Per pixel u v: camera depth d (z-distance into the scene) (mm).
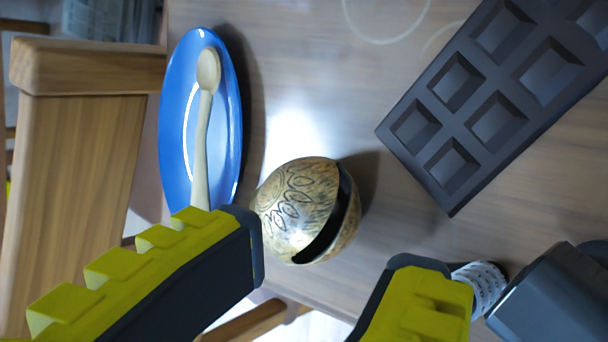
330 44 339
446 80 289
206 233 140
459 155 289
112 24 1660
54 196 465
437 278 121
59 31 1978
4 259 468
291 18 355
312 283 368
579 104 261
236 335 787
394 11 311
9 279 469
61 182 464
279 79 366
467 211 298
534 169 276
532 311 205
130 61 459
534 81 264
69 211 482
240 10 380
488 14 277
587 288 200
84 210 494
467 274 269
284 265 382
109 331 113
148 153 1047
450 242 306
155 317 122
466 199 295
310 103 353
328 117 346
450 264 303
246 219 146
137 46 483
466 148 290
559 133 267
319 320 1420
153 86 487
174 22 421
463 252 302
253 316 832
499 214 288
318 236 346
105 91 452
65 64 417
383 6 315
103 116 468
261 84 376
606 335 193
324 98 346
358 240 342
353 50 330
